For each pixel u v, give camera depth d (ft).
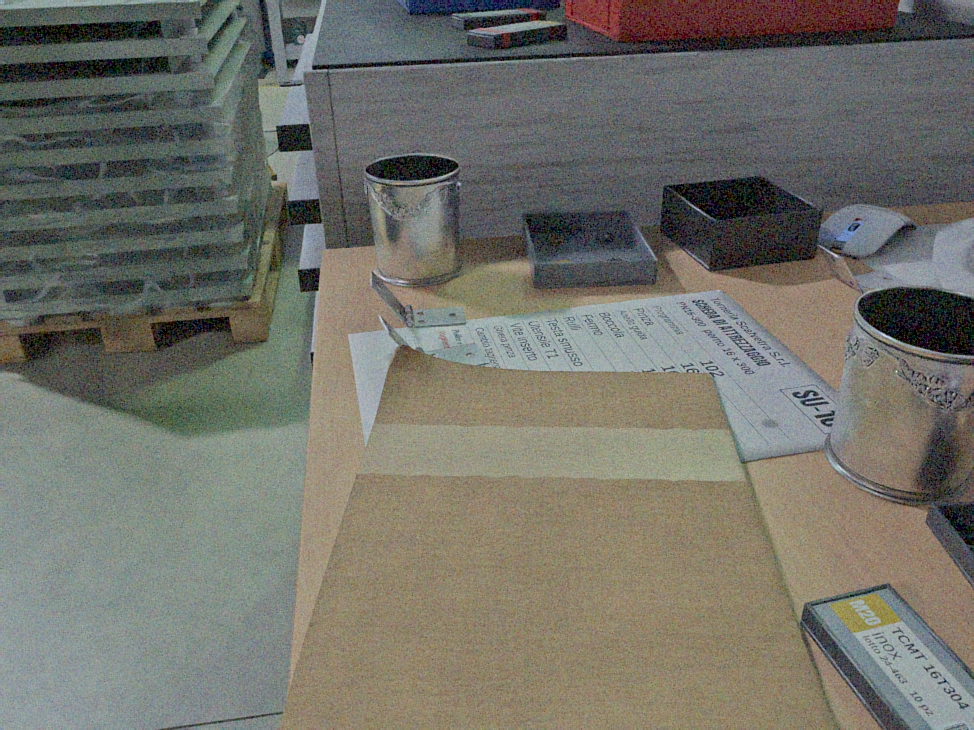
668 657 1.079
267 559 5.437
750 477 1.430
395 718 1.007
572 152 2.555
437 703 1.023
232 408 7.077
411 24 3.065
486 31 2.550
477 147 2.501
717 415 1.577
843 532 1.302
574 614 1.148
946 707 0.972
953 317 1.407
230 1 9.104
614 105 2.501
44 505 5.976
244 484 6.145
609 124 2.529
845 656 1.044
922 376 1.234
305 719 1.009
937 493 1.347
